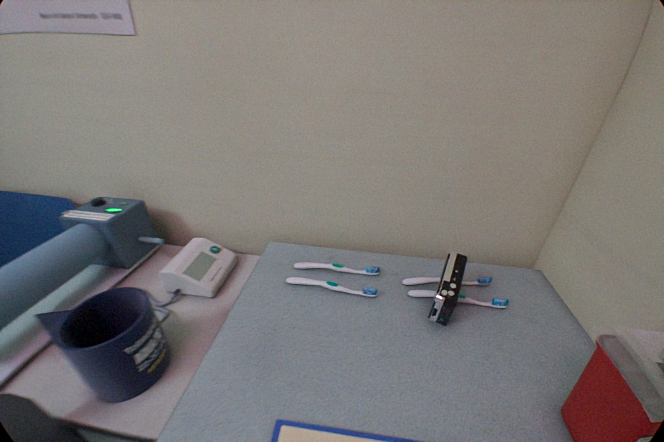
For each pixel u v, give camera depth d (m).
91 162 0.720
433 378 0.426
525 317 0.529
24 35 0.584
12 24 0.573
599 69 0.474
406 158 0.598
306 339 0.480
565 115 0.515
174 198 0.738
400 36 0.493
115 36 0.560
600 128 0.517
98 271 0.662
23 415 0.366
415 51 0.500
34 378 0.457
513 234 0.648
